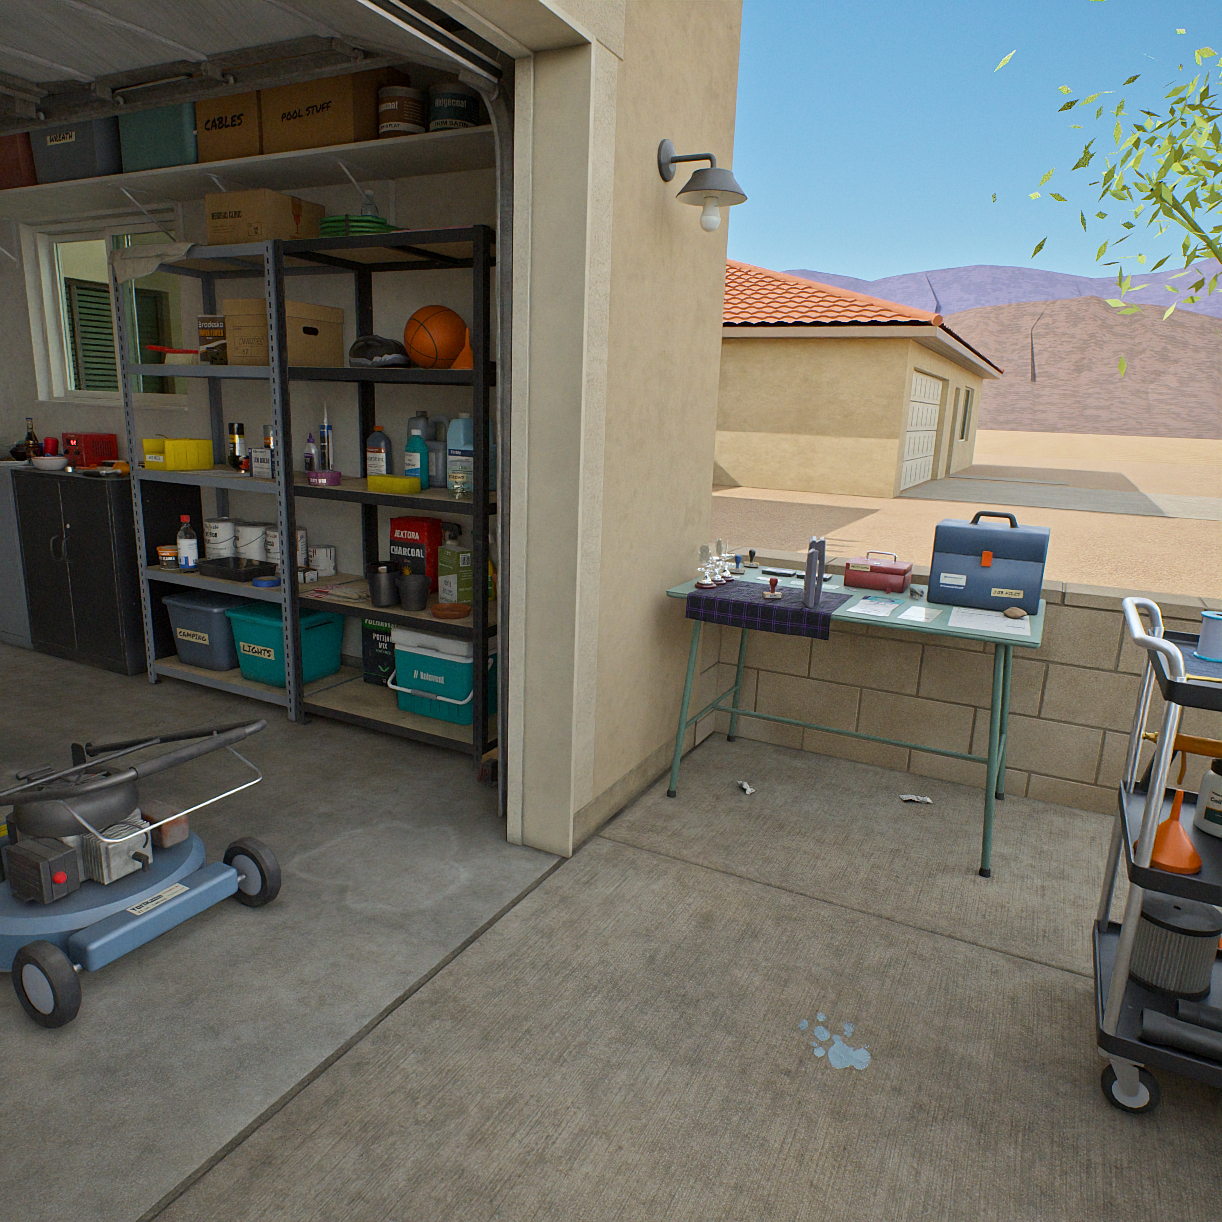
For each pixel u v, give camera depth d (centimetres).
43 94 298.5
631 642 274.2
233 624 363.4
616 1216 141.7
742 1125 160.7
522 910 226.3
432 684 329.1
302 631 358.3
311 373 311.8
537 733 249.8
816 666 334.0
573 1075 171.2
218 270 382.0
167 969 197.9
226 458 406.0
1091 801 297.8
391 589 320.0
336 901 227.1
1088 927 228.4
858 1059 178.2
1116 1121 164.9
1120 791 189.6
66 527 398.1
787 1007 193.1
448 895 231.8
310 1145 152.9
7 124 324.9
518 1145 154.5
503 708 267.5
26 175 388.2
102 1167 147.0
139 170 351.2
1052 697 297.4
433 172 322.3
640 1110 163.2
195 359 346.1
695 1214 142.6
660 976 202.0
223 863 224.2
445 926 218.1
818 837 271.5
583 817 262.2
